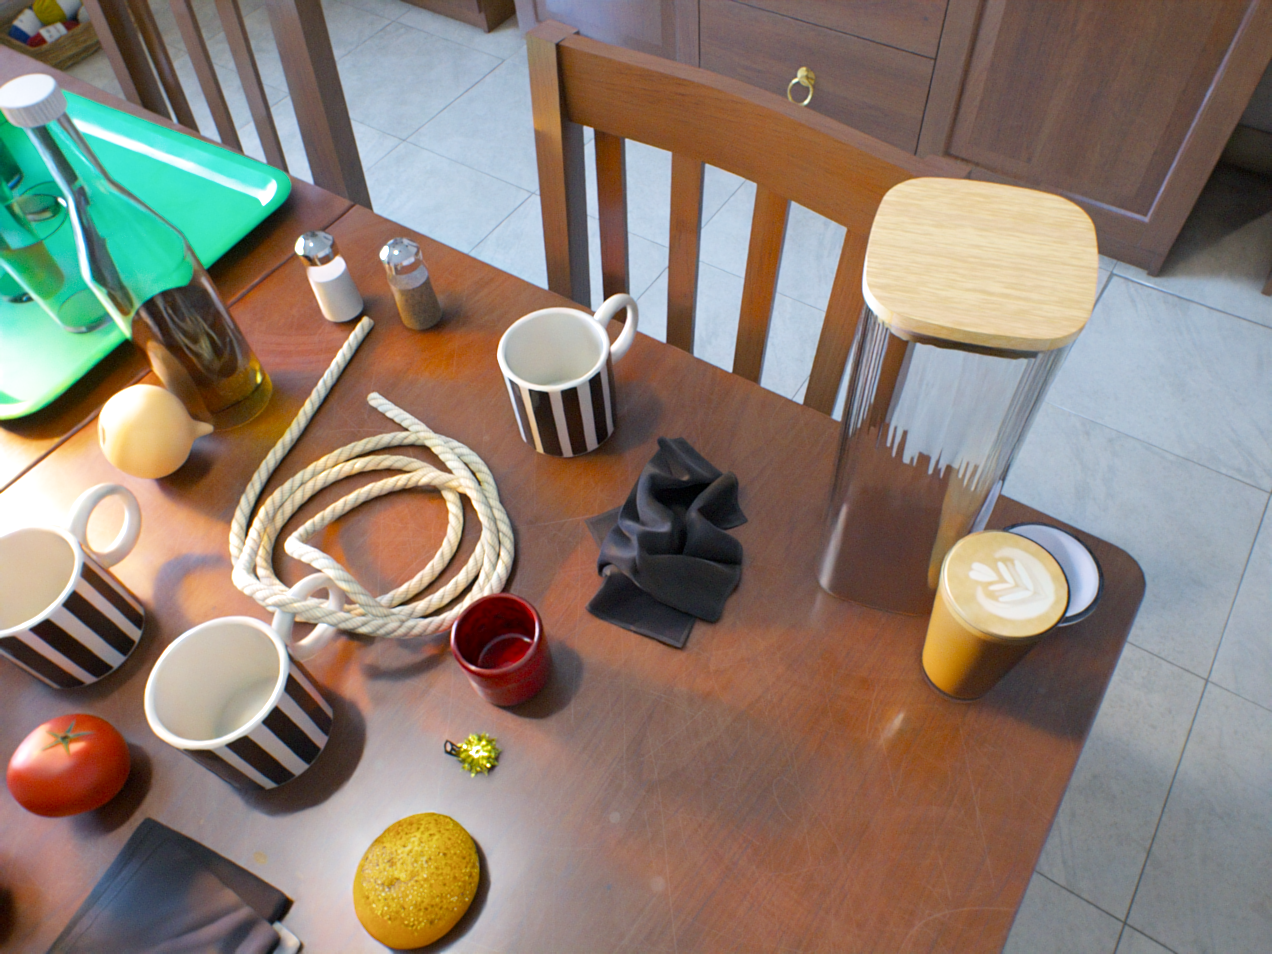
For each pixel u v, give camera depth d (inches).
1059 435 65.76
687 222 34.44
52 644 23.62
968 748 23.48
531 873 22.22
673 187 33.77
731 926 21.38
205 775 23.93
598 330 27.80
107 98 41.91
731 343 72.13
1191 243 76.29
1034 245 17.56
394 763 23.90
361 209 36.67
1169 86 62.69
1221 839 50.00
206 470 29.59
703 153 31.96
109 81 97.07
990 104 70.66
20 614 25.72
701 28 80.23
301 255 30.59
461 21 100.75
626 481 28.64
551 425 27.82
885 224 18.08
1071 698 24.11
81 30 97.61
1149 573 59.28
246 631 23.00
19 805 23.69
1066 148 69.82
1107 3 61.15
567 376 30.58
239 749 21.33
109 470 29.75
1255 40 57.95
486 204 83.02
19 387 31.83
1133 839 50.20
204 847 22.69
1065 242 17.57
